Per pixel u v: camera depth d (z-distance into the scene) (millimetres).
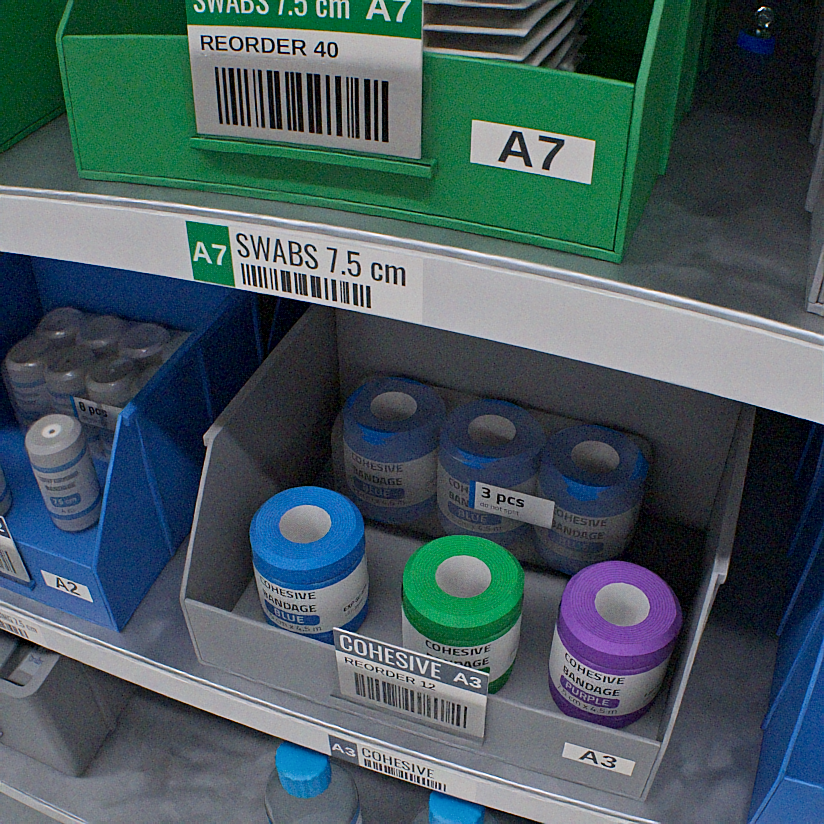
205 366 556
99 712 864
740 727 516
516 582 480
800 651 457
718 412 544
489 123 254
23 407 618
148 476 529
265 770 882
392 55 244
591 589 480
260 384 511
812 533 534
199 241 300
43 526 593
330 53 249
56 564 512
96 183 309
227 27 251
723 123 364
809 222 305
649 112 252
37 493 614
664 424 563
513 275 274
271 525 501
